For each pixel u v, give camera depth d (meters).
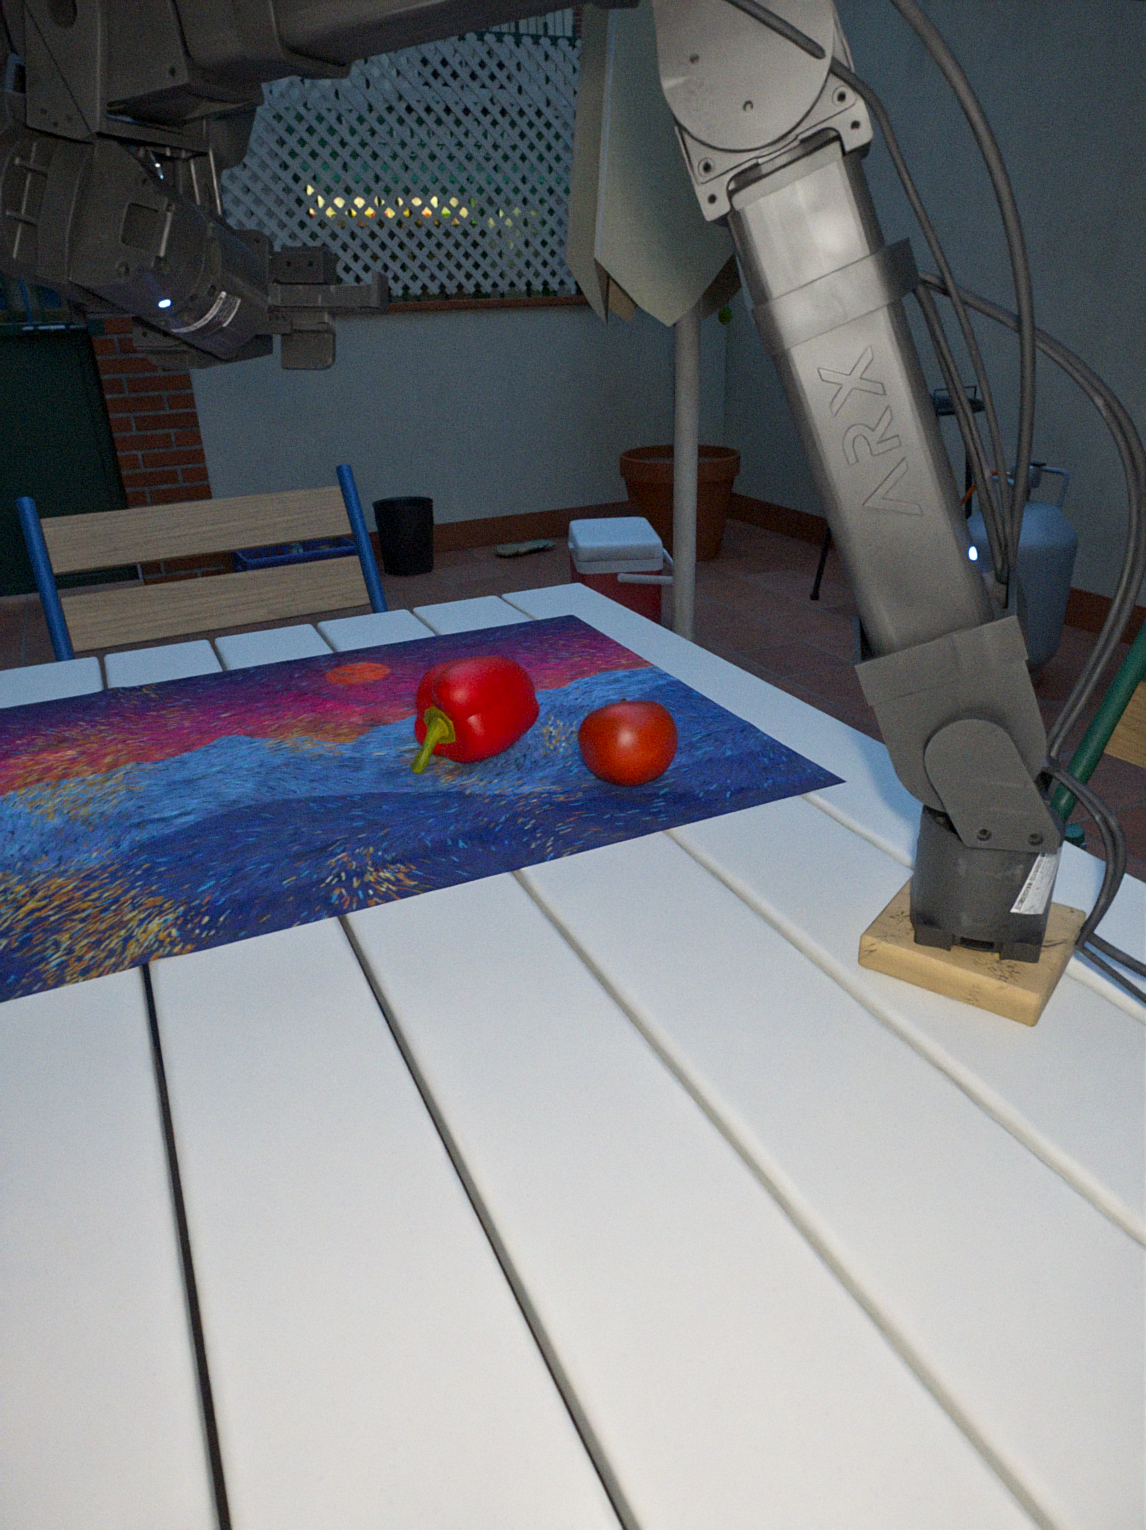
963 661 0.404
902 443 0.381
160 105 0.413
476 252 4.078
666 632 0.965
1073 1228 0.353
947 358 0.406
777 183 0.377
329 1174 0.384
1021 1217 0.357
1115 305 2.884
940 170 3.336
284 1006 0.476
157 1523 0.276
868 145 0.354
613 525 3.194
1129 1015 0.453
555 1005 0.470
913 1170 0.377
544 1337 0.330
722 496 4.017
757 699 0.805
